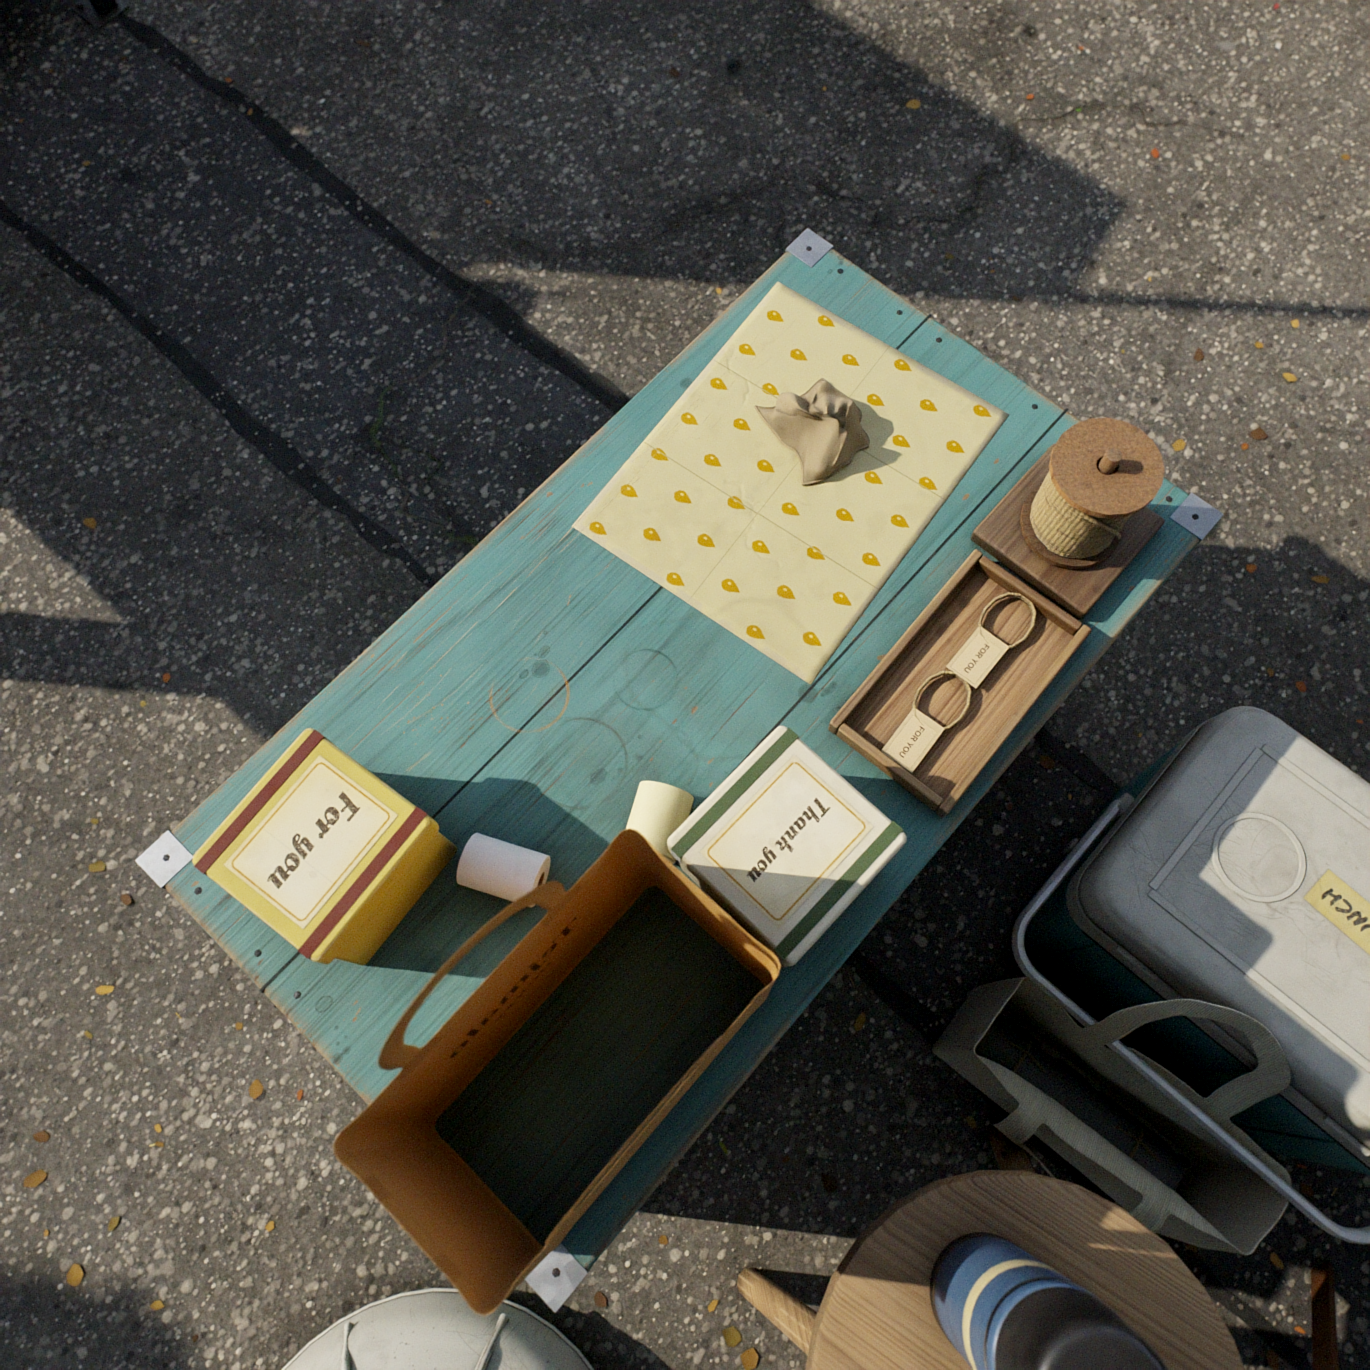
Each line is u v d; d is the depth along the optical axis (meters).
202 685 1.419
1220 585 1.424
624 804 0.841
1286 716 1.365
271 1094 1.255
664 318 1.584
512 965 0.636
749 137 1.687
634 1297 1.178
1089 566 0.874
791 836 0.730
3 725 1.409
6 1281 1.203
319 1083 1.257
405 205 1.663
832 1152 1.217
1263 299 1.564
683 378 0.965
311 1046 1.270
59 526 1.500
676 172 1.670
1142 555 0.897
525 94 1.727
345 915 0.722
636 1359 1.159
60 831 1.362
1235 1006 0.936
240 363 1.579
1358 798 0.988
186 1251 1.206
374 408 1.548
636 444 0.945
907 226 1.625
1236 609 1.413
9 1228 1.220
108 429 1.548
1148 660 1.394
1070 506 0.810
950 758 0.840
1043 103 1.691
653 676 0.875
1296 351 1.535
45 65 1.768
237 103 1.734
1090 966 1.120
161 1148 1.240
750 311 0.986
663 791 0.800
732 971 0.799
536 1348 1.101
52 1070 1.271
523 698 0.872
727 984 0.796
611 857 0.653
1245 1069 1.013
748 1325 1.166
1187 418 1.506
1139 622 1.411
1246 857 0.974
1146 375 1.530
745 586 0.898
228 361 1.580
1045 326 1.561
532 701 0.871
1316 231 1.599
